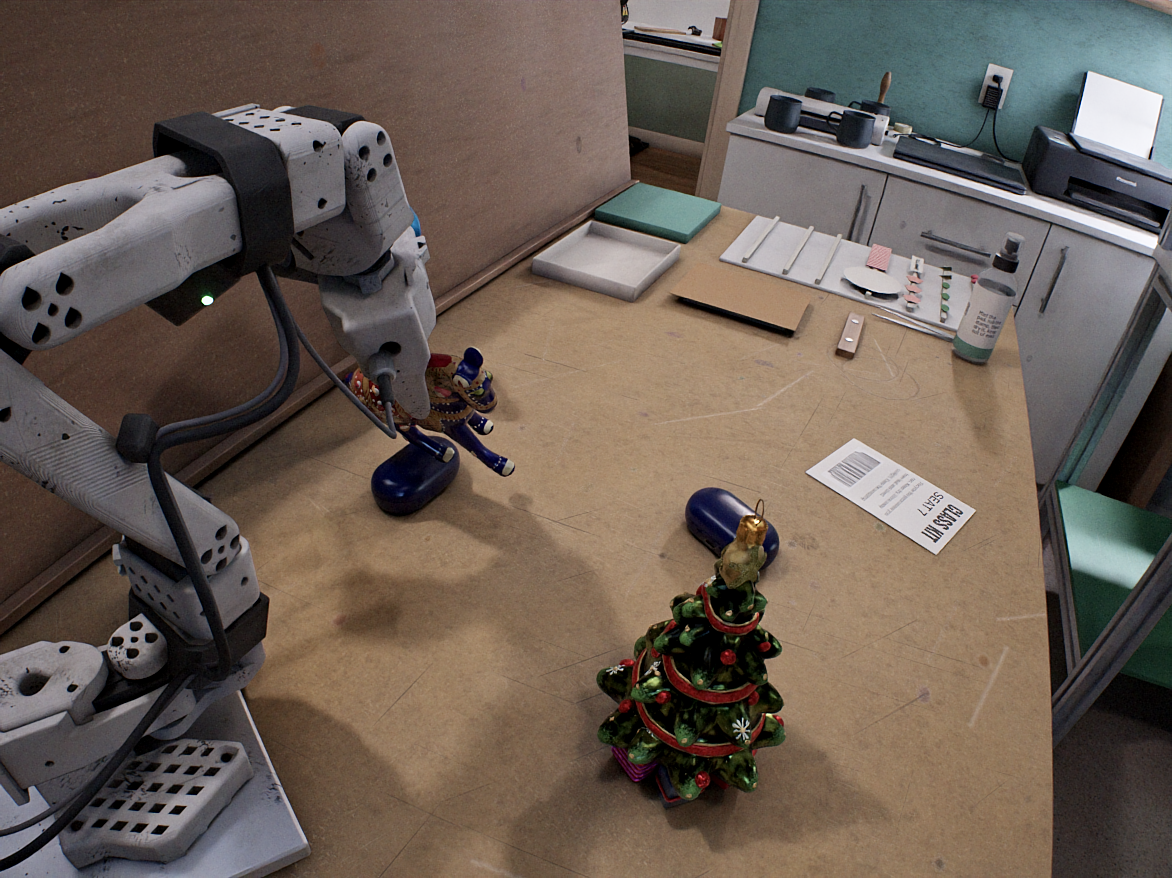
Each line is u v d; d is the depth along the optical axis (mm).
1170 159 1814
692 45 2846
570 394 621
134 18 378
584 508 509
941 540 522
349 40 545
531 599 438
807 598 463
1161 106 1729
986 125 1997
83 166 372
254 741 323
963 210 1659
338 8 527
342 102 553
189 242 209
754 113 1897
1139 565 1405
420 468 481
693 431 599
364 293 323
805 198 1802
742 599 286
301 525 462
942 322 832
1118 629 1095
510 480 523
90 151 374
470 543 469
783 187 1810
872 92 2086
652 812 337
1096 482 1827
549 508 504
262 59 474
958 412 677
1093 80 1779
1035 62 1855
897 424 646
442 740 355
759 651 304
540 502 508
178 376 460
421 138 649
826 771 364
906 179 1680
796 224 1843
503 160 778
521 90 787
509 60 755
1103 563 1399
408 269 326
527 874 306
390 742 350
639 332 725
